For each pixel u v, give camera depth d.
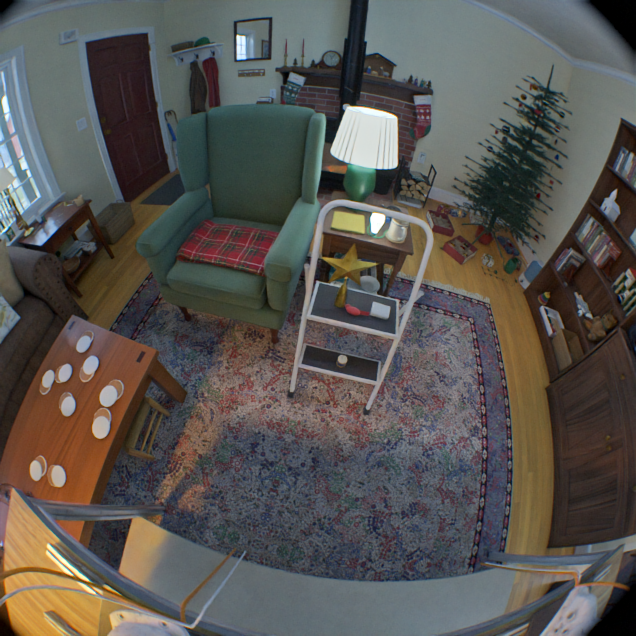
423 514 0.919
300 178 1.224
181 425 1.143
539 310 1.630
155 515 0.854
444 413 1.234
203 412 1.196
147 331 1.455
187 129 0.999
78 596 0.137
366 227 1.144
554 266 1.476
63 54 0.668
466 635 0.137
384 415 1.233
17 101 0.586
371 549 0.831
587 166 1.062
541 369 1.399
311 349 1.174
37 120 0.878
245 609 0.512
